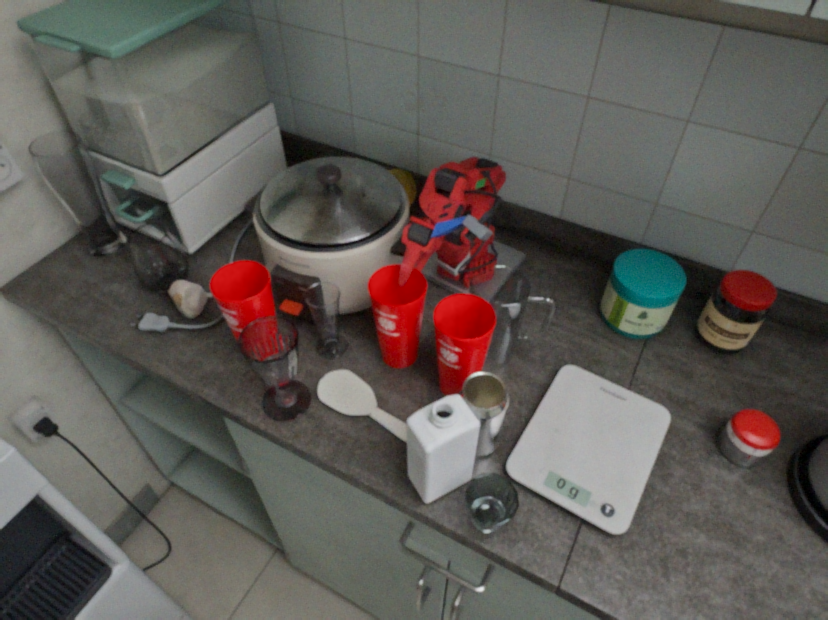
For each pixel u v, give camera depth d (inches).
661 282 35.28
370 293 31.57
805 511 29.26
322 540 46.16
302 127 48.73
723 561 28.09
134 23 33.38
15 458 29.86
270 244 34.92
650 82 32.77
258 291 34.91
